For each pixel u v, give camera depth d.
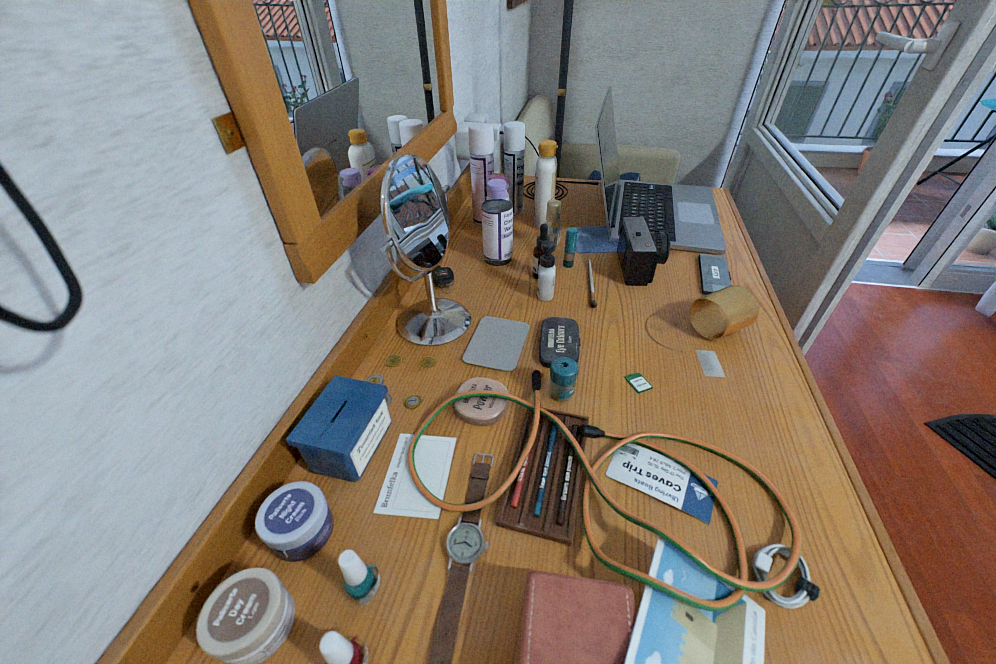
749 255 0.835
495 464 0.497
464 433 0.530
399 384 0.593
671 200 0.997
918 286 2.021
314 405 0.484
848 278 1.055
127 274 0.305
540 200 0.882
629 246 0.746
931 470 1.317
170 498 0.363
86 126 0.272
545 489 0.467
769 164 1.440
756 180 1.610
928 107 0.808
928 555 1.136
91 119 0.274
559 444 0.510
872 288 2.016
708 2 1.524
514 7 1.362
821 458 0.501
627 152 1.811
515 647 0.367
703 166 1.861
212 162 0.360
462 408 0.538
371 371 0.612
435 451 0.509
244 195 0.397
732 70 1.630
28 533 0.271
